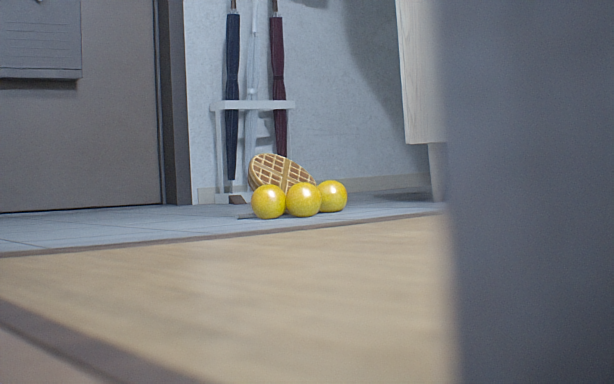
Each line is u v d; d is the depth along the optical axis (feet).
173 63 9.692
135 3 9.902
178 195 9.517
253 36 9.860
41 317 1.919
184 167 9.607
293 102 10.121
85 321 1.898
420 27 6.793
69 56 9.090
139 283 2.584
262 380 1.283
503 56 0.486
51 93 9.163
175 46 9.734
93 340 1.623
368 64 11.423
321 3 11.084
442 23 0.528
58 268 3.114
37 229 5.831
